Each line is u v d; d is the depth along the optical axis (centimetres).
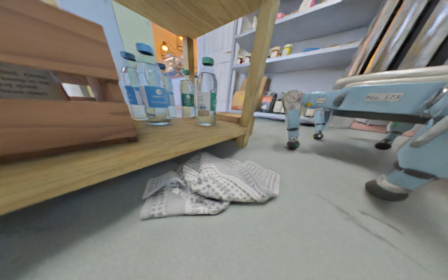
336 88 36.8
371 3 70.4
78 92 100.3
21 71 11.6
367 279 10.8
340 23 88.1
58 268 10.0
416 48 22.8
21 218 13.7
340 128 112.9
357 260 12.2
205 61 27.1
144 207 15.2
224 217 15.7
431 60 22.2
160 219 14.8
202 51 181.7
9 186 8.5
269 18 24.8
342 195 21.6
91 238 12.3
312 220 16.2
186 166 22.4
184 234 13.3
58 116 11.4
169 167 26.3
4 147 9.8
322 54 84.5
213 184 17.1
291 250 12.6
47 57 9.8
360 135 83.8
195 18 32.5
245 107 35.5
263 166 29.9
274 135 64.0
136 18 94.8
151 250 11.7
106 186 19.4
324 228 15.2
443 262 12.5
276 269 11.0
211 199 17.5
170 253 11.6
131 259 10.9
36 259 10.5
